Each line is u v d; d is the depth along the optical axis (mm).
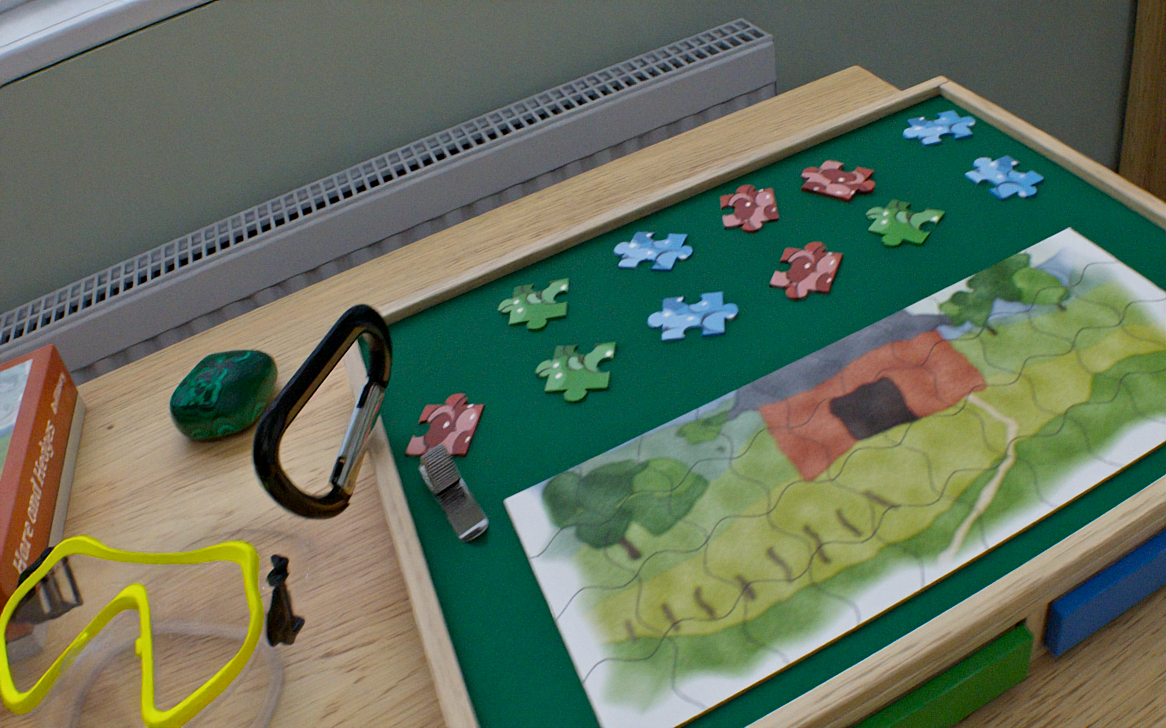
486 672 422
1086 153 1410
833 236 615
